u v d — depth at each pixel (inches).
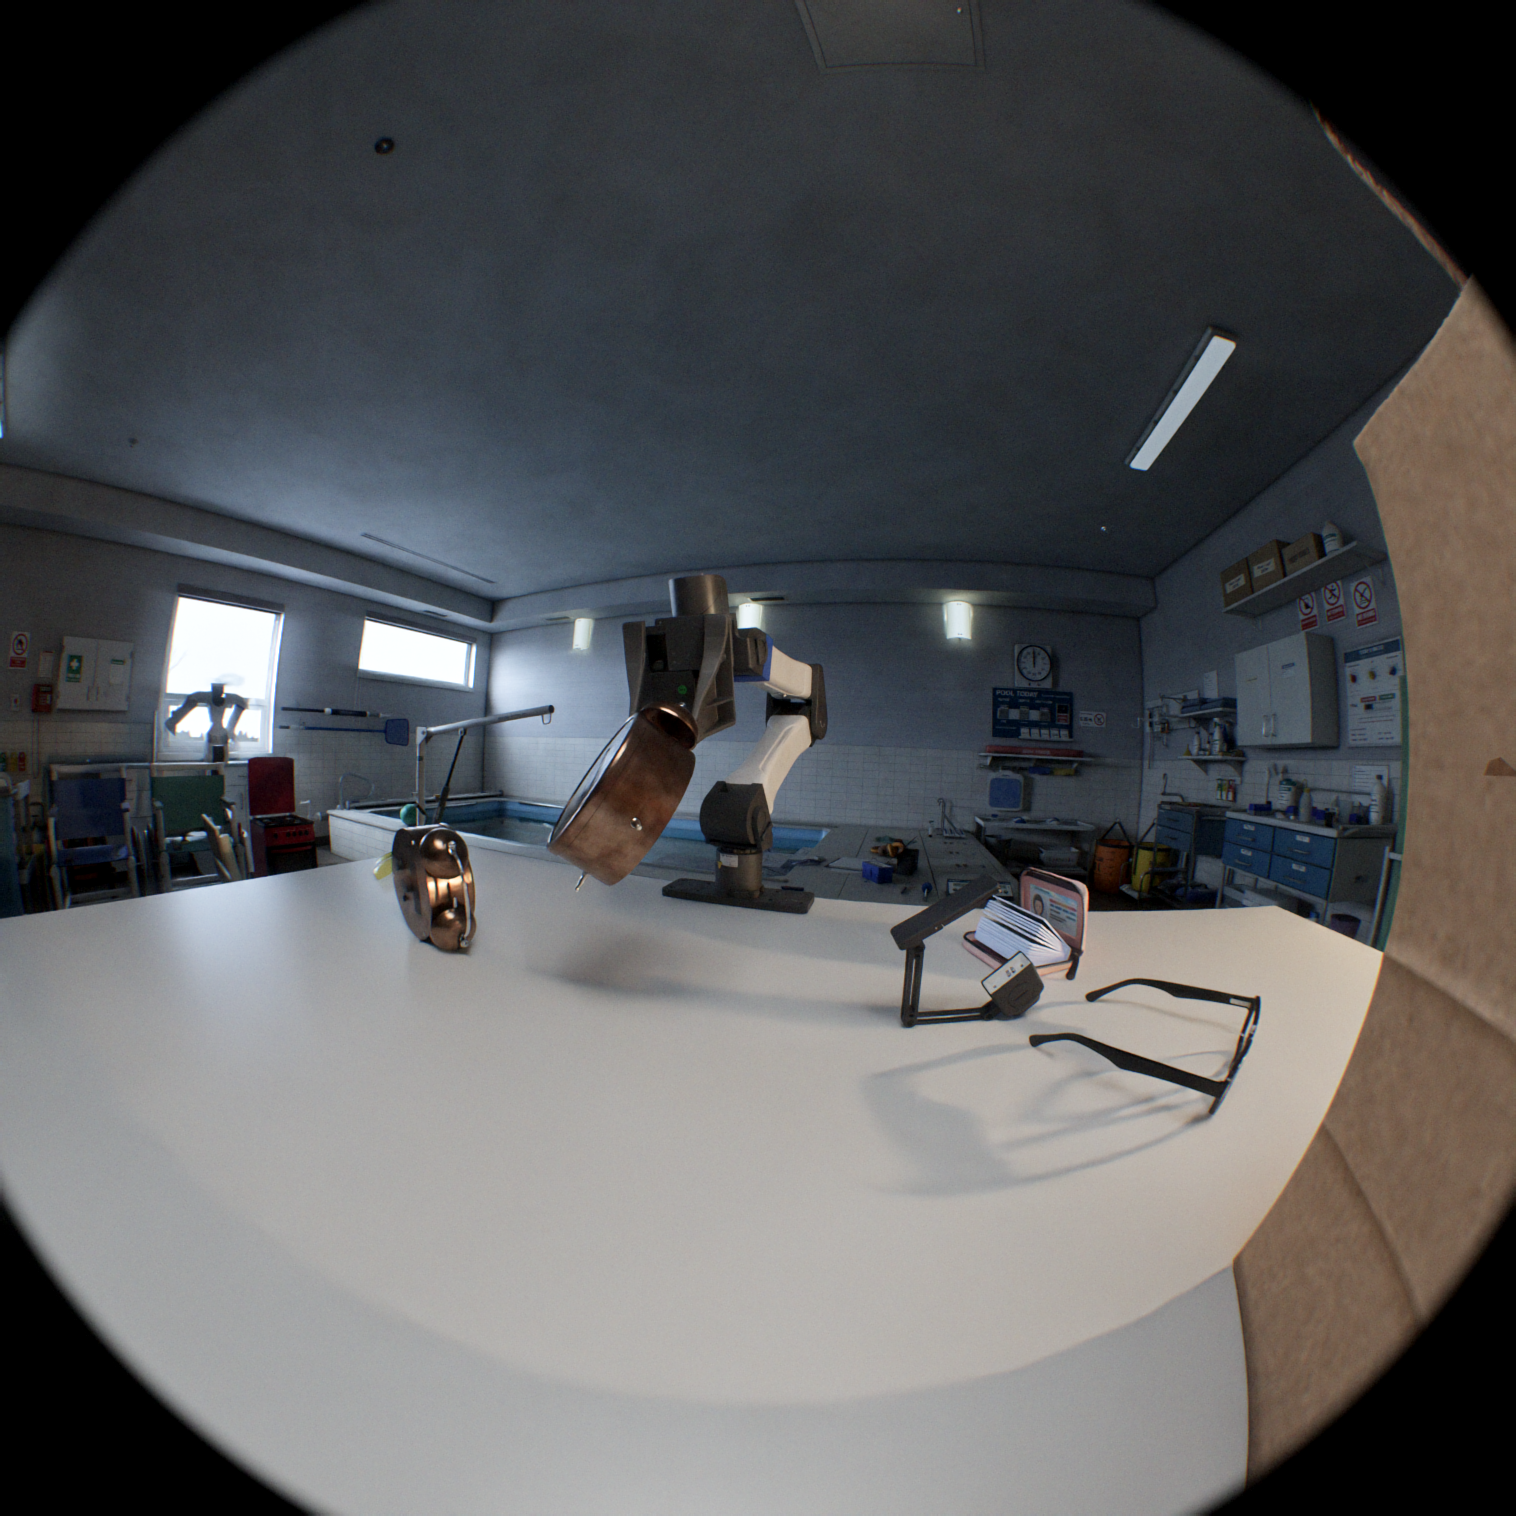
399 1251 3.61
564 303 52.62
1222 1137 5.28
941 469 103.98
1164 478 80.80
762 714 199.48
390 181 17.48
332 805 154.58
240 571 101.56
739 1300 4.22
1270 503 65.30
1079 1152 6.51
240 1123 4.27
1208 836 95.04
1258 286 19.93
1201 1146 5.34
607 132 21.19
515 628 234.06
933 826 181.32
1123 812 159.20
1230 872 92.45
